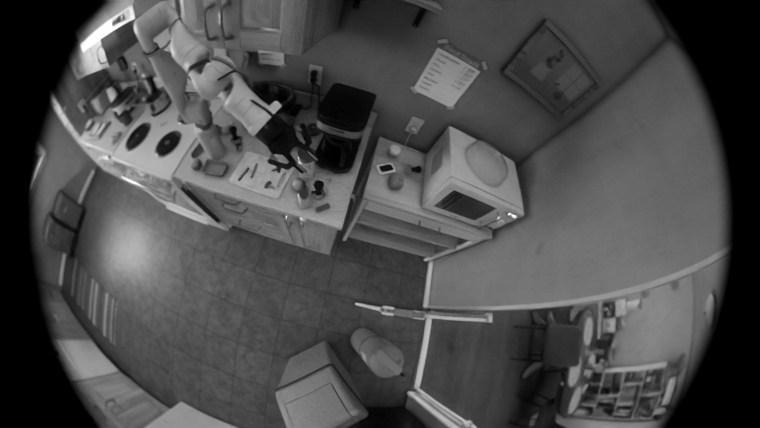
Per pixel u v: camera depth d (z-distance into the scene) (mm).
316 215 812
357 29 594
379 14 526
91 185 797
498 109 809
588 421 885
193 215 1184
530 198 950
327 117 620
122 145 536
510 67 584
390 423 999
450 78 733
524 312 2061
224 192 716
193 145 724
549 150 852
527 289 815
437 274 1701
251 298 1339
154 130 654
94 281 615
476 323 1824
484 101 795
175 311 1045
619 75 333
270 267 1474
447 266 1592
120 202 1032
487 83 706
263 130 386
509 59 568
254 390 1056
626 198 408
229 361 1083
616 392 840
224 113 835
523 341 1911
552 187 810
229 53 654
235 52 656
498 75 653
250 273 1403
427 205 999
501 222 969
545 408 1156
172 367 832
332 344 1405
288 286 1469
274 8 307
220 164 737
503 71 613
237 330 1207
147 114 652
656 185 268
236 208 980
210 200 961
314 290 1522
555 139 812
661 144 222
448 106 872
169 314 1009
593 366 1012
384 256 1800
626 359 1053
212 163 726
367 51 686
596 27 237
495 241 1150
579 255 593
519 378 1710
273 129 396
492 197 848
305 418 578
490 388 1583
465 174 838
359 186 1623
